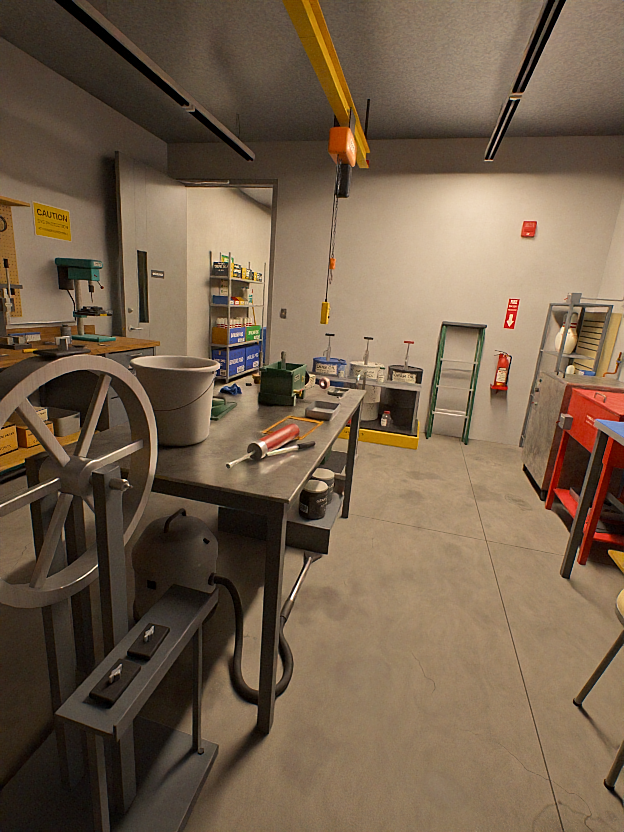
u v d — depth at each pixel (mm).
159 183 4464
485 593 2143
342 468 3191
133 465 1128
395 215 4403
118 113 4083
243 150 4055
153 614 1046
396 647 1762
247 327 7055
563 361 4314
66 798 1129
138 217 4223
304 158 4504
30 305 3455
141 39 2854
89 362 861
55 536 866
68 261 3499
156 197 4448
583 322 4099
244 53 2929
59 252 3654
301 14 1749
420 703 1520
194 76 3293
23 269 3352
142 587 1651
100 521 878
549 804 1235
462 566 2355
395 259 4504
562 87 3058
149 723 1339
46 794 1134
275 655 1309
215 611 1886
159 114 4061
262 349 8117
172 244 4835
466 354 4543
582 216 3982
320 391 2488
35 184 3351
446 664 1696
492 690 1594
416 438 4199
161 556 1609
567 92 3120
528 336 4344
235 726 1390
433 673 1649
